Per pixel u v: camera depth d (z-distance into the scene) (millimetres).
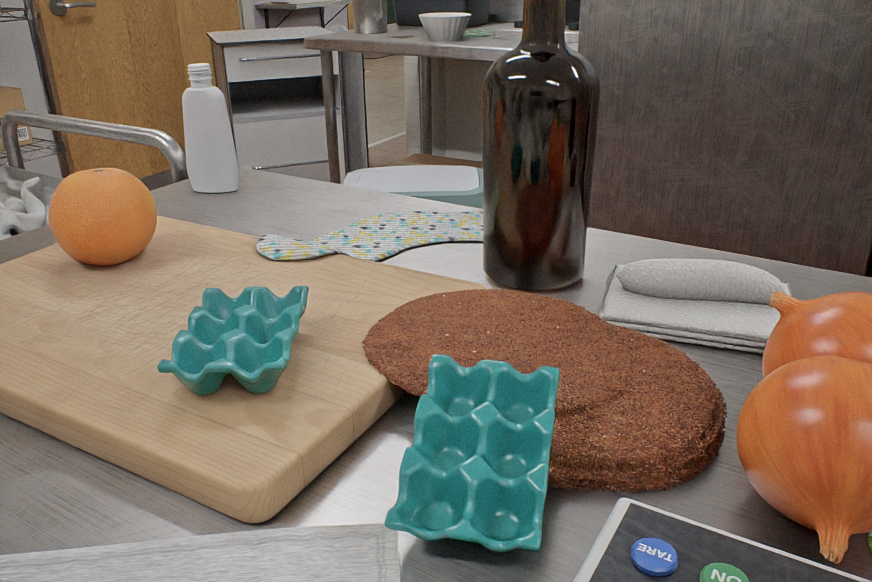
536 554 317
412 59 2941
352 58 2914
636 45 1665
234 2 3276
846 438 285
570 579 304
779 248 1663
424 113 2907
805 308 377
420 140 3062
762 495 321
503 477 327
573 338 445
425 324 459
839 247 1596
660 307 503
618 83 1718
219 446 353
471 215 709
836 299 369
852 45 1447
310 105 2892
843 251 1594
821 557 312
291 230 691
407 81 2990
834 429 287
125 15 2870
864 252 1573
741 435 323
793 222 1627
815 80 1504
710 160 1672
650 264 510
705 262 503
